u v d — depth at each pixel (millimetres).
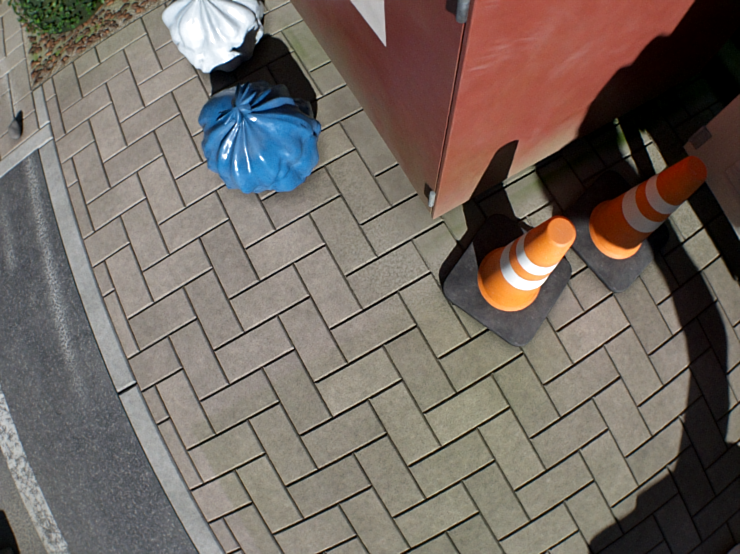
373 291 1309
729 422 1184
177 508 1205
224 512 1200
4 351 1313
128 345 1305
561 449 1202
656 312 1263
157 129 1440
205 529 1191
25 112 1496
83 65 1518
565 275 1273
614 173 1327
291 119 1204
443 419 1234
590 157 1363
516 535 1160
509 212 1338
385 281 1313
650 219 1052
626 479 1173
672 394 1213
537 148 1175
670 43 936
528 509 1174
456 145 876
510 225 1307
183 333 1305
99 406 1269
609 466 1184
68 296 1340
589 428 1210
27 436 1254
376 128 1318
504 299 1206
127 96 1474
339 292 1312
